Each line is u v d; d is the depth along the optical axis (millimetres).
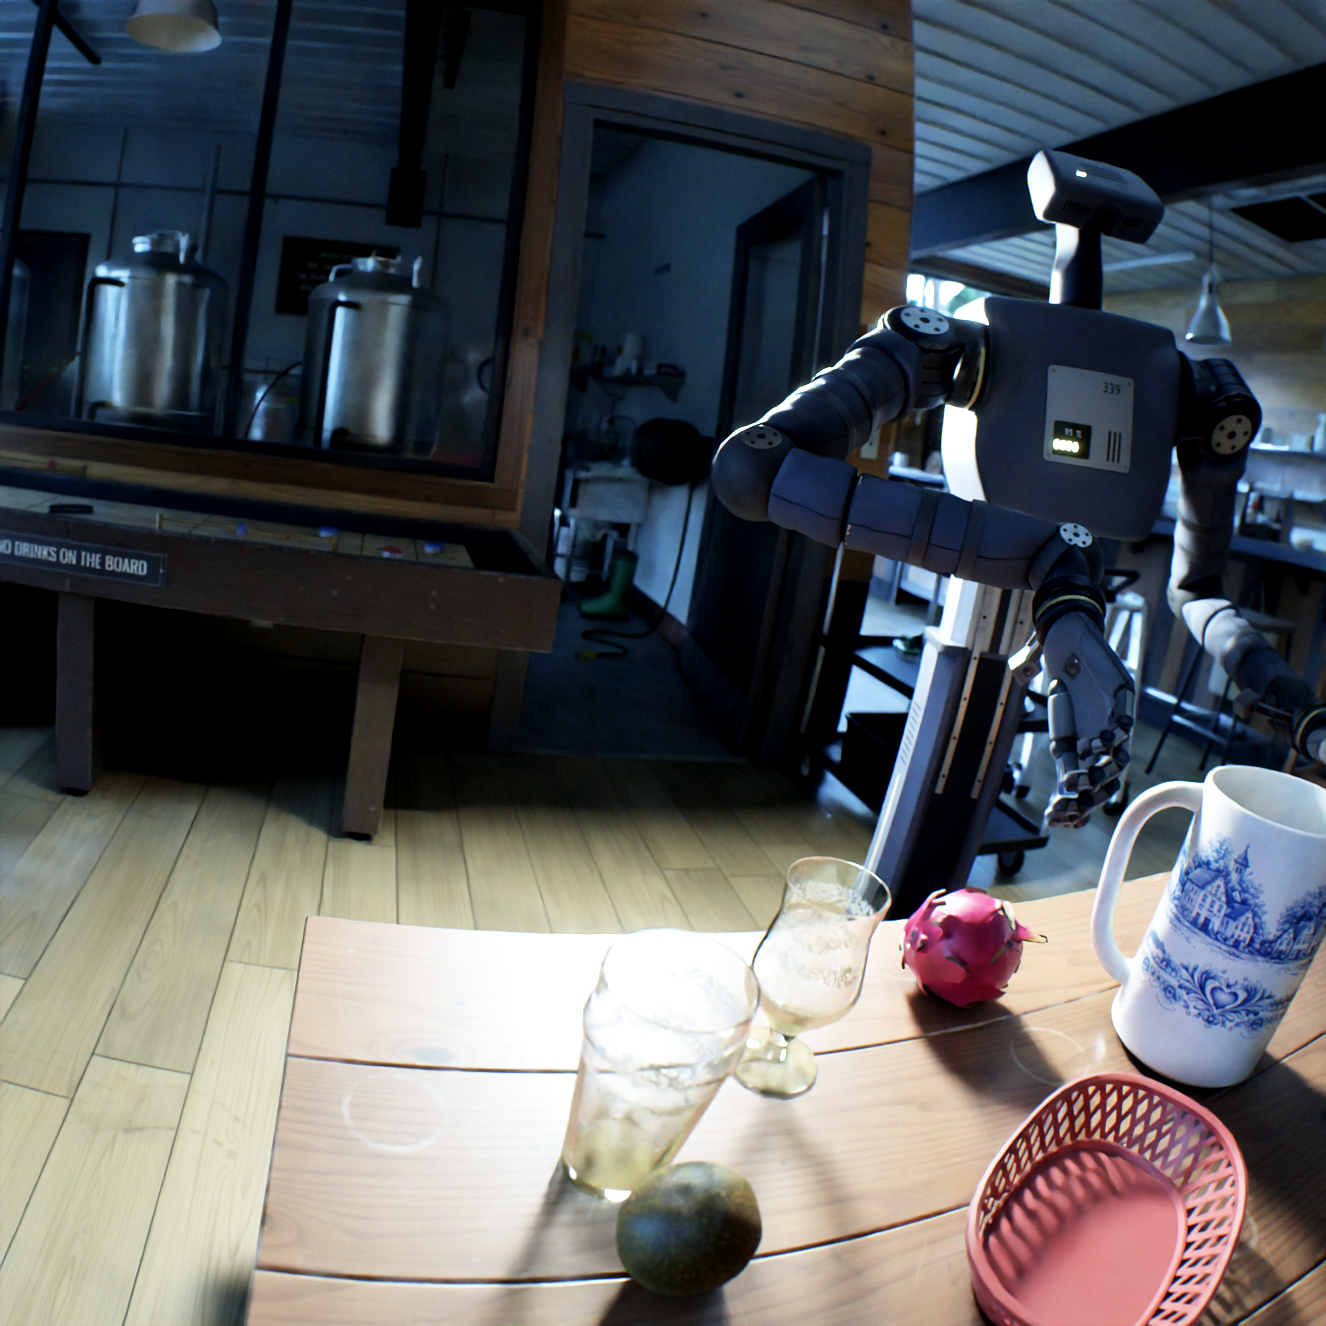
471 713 2588
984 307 814
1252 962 284
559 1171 351
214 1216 842
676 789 2412
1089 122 3300
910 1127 350
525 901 1764
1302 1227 141
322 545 2145
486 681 2578
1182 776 2281
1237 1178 179
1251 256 3908
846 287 2448
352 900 1715
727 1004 356
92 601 1926
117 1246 757
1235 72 2209
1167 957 352
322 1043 450
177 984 1349
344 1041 454
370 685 1934
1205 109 2517
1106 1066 349
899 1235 268
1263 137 2172
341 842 1966
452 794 2295
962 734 942
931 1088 380
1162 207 672
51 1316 618
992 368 771
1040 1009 435
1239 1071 269
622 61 2408
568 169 2432
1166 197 2880
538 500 2519
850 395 761
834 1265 259
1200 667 2660
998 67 3127
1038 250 5583
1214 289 2932
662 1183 279
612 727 2915
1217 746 2440
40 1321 606
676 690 3381
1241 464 668
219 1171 928
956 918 473
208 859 1804
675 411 4472
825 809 2271
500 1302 263
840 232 2445
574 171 2432
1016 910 579
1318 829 319
